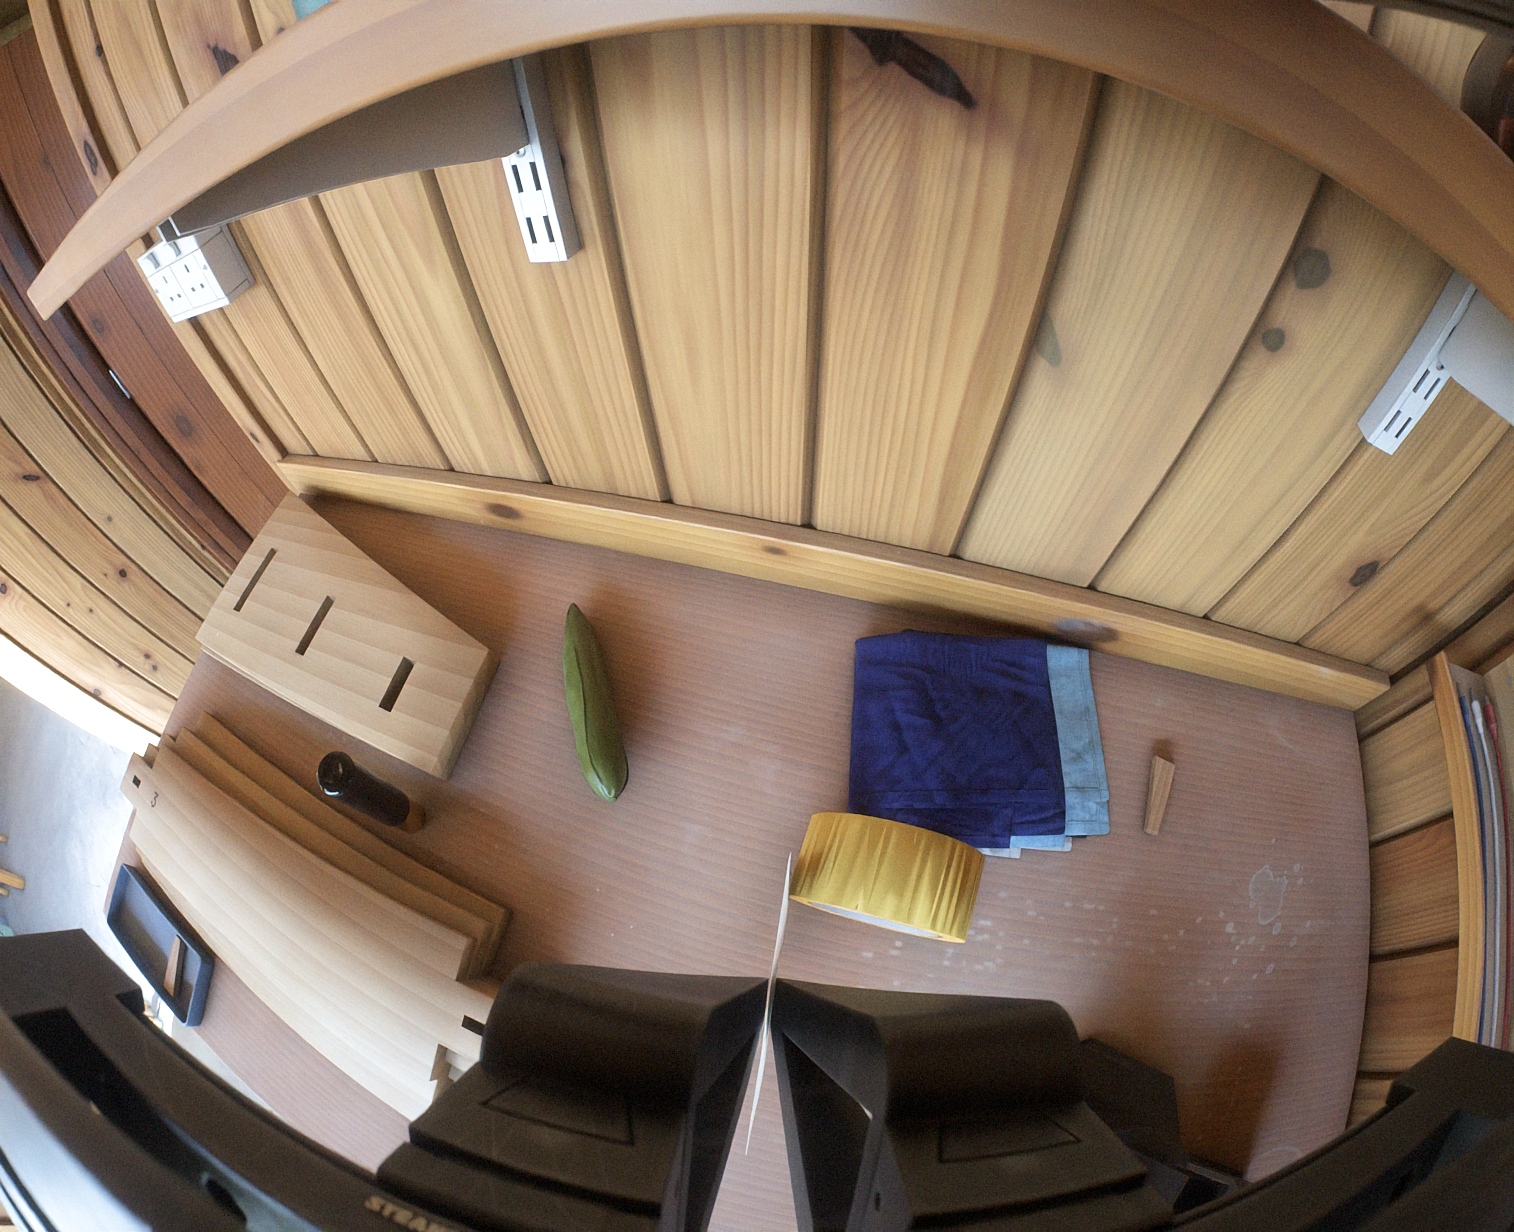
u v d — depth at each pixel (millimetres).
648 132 212
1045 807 369
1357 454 220
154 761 369
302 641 443
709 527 448
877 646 434
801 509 429
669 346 328
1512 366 82
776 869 370
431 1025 271
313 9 60
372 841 362
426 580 507
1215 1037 267
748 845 379
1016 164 186
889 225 231
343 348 379
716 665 452
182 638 1050
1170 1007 288
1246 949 298
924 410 321
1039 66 144
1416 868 253
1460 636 258
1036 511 361
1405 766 306
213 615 462
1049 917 338
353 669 424
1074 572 398
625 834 384
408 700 408
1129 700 419
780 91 185
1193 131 138
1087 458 310
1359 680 348
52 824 1040
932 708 407
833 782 400
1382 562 263
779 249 257
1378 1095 171
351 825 367
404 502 539
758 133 205
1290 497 266
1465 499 184
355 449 508
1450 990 156
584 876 368
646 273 286
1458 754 192
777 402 347
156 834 317
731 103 194
